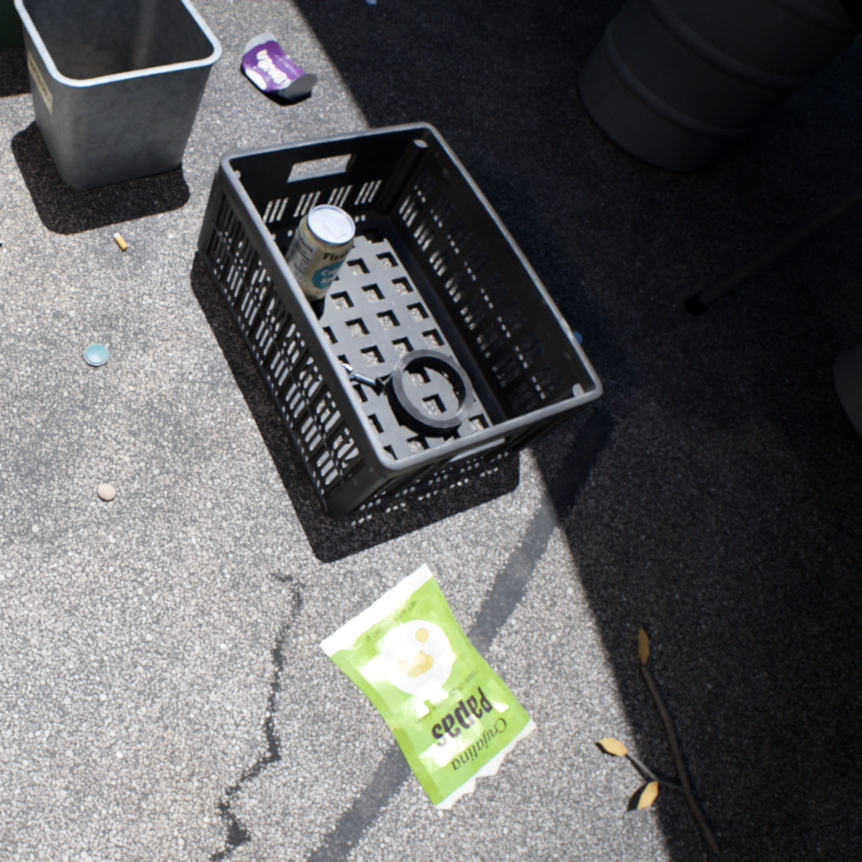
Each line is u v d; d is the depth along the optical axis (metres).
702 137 0.930
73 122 0.796
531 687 0.742
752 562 0.801
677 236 0.973
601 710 0.735
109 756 0.707
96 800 0.693
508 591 0.776
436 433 0.818
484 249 0.768
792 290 0.956
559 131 1.029
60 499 0.789
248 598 0.763
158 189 0.932
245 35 1.051
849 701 0.746
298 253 0.795
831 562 0.806
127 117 0.808
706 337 0.912
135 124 0.825
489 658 0.751
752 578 0.794
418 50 1.069
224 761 0.709
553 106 1.049
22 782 0.696
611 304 0.917
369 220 0.919
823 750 0.725
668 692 0.743
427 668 0.728
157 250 0.899
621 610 0.774
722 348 0.908
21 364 0.839
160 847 0.680
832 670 0.758
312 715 0.726
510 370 0.796
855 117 1.120
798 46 0.757
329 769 0.709
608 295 0.922
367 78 1.034
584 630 0.764
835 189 1.044
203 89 0.805
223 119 0.982
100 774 0.701
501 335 0.792
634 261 0.948
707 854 0.684
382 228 0.916
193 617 0.755
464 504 0.807
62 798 0.692
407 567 0.781
